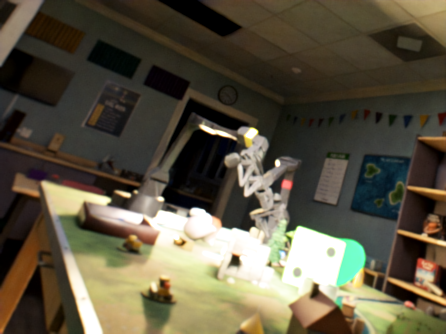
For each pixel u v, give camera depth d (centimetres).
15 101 423.4
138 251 88.0
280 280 112.4
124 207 146.9
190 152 858.5
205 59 554.3
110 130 475.2
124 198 153.7
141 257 85.9
